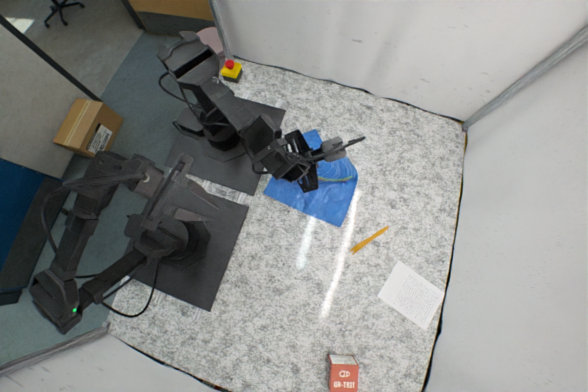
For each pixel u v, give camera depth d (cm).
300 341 71.1
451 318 67.7
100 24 223.9
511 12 47.6
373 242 79.1
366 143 89.0
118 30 219.6
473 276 64.9
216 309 74.0
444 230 79.7
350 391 61.0
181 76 44.9
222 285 76.0
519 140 61.3
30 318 146.2
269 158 42.7
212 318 73.3
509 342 46.0
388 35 68.7
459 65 68.2
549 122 51.8
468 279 66.6
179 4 173.7
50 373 45.2
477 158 78.8
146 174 29.1
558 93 49.4
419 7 56.3
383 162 86.8
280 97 95.0
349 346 70.4
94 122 161.3
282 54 91.6
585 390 28.6
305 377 68.2
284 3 69.6
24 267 146.9
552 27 46.2
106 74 203.5
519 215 55.1
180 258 73.7
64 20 222.2
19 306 148.3
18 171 128.4
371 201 82.9
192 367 69.2
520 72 61.5
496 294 54.1
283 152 43.3
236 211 80.0
